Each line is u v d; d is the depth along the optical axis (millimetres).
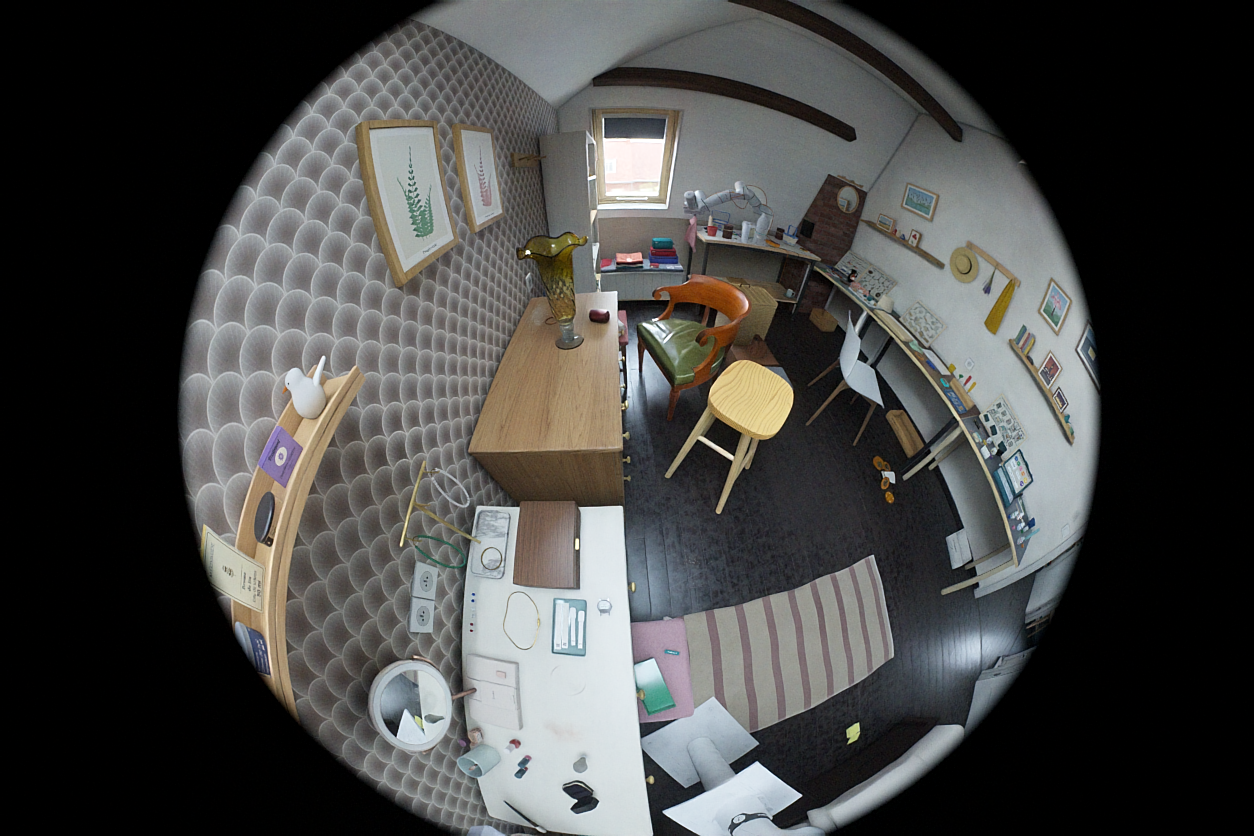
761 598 1135
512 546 643
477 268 744
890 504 1408
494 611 521
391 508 379
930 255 1252
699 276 1712
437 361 580
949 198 735
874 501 1441
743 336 2198
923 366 1295
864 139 1075
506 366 937
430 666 259
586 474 855
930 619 765
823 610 1037
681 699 561
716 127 1441
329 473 238
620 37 465
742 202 2285
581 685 420
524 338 1052
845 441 1787
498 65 344
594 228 2188
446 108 288
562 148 1106
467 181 527
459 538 608
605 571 618
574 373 909
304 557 143
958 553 932
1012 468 565
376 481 350
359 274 278
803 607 1070
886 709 449
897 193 1310
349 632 165
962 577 851
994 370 846
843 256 2430
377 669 175
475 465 762
